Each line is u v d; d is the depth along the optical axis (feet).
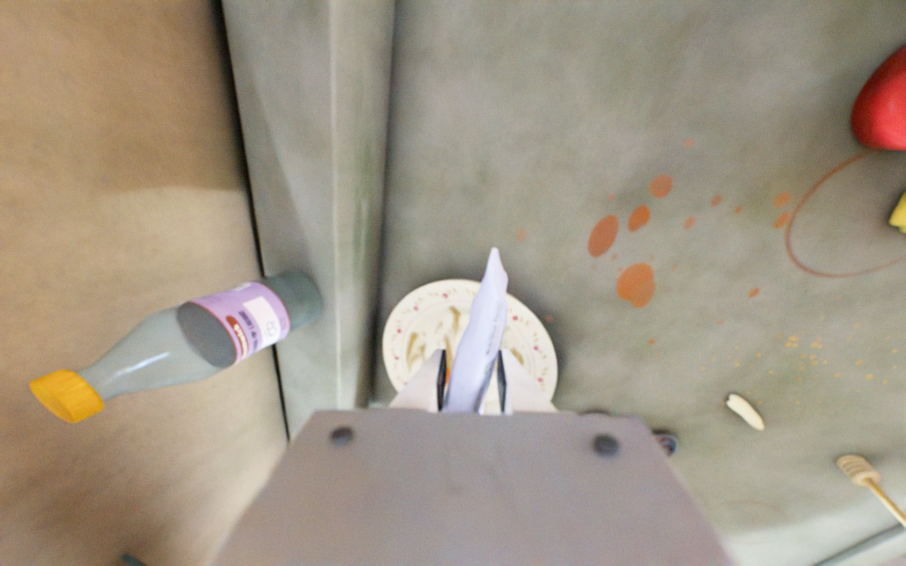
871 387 0.989
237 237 1.108
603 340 1.187
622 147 0.892
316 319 1.215
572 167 0.952
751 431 1.180
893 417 1.010
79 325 0.794
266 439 1.651
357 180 1.002
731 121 0.799
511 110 0.930
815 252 0.872
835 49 0.695
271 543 0.187
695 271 0.984
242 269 1.171
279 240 1.084
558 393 1.368
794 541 1.360
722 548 0.179
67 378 0.619
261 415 1.549
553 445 0.250
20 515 0.816
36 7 0.582
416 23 0.901
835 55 0.699
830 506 1.228
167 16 0.749
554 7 0.799
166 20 0.750
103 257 0.792
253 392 1.444
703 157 0.849
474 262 1.196
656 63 0.791
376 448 0.252
